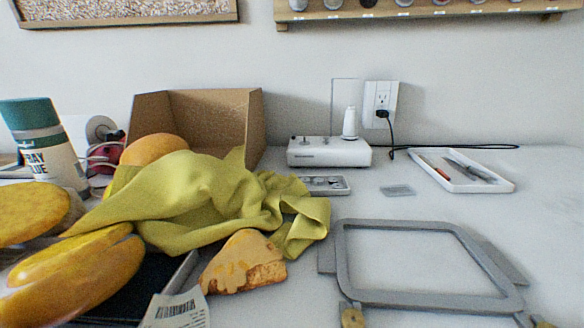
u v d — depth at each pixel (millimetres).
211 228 268
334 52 559
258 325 199
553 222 317
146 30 562
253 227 306
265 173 434
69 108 654
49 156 353
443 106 595
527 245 278
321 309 211
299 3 464
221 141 638
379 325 197
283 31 547
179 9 531
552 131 605
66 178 374
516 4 463
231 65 584
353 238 297
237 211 328
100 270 171
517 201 367
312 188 414
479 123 607
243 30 551
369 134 636
